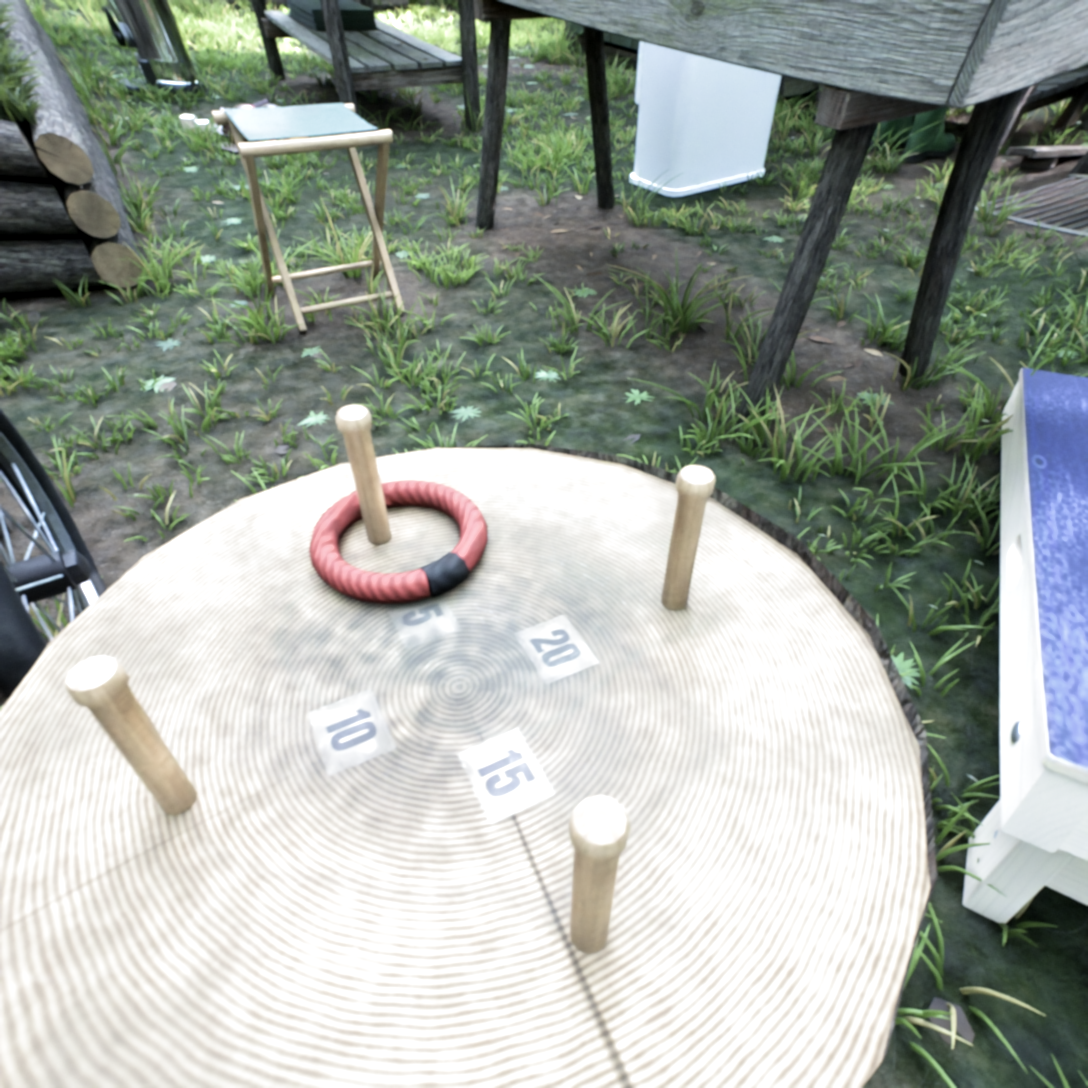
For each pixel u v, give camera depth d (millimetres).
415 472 640
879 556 1216
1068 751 590
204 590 529
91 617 509
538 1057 318
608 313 1926
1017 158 2934
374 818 399
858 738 439
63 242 1924
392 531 580
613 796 409
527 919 360
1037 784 606
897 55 1036
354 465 516
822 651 489
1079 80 3019
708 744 435
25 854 386
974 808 881
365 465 516
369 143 1619
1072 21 991
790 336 1380
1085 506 970
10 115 1801
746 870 379
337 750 430
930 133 2918
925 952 762
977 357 1717
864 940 355
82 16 4759
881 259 2210
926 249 2159
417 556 558
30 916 365
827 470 1399
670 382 1651
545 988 338
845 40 1095
